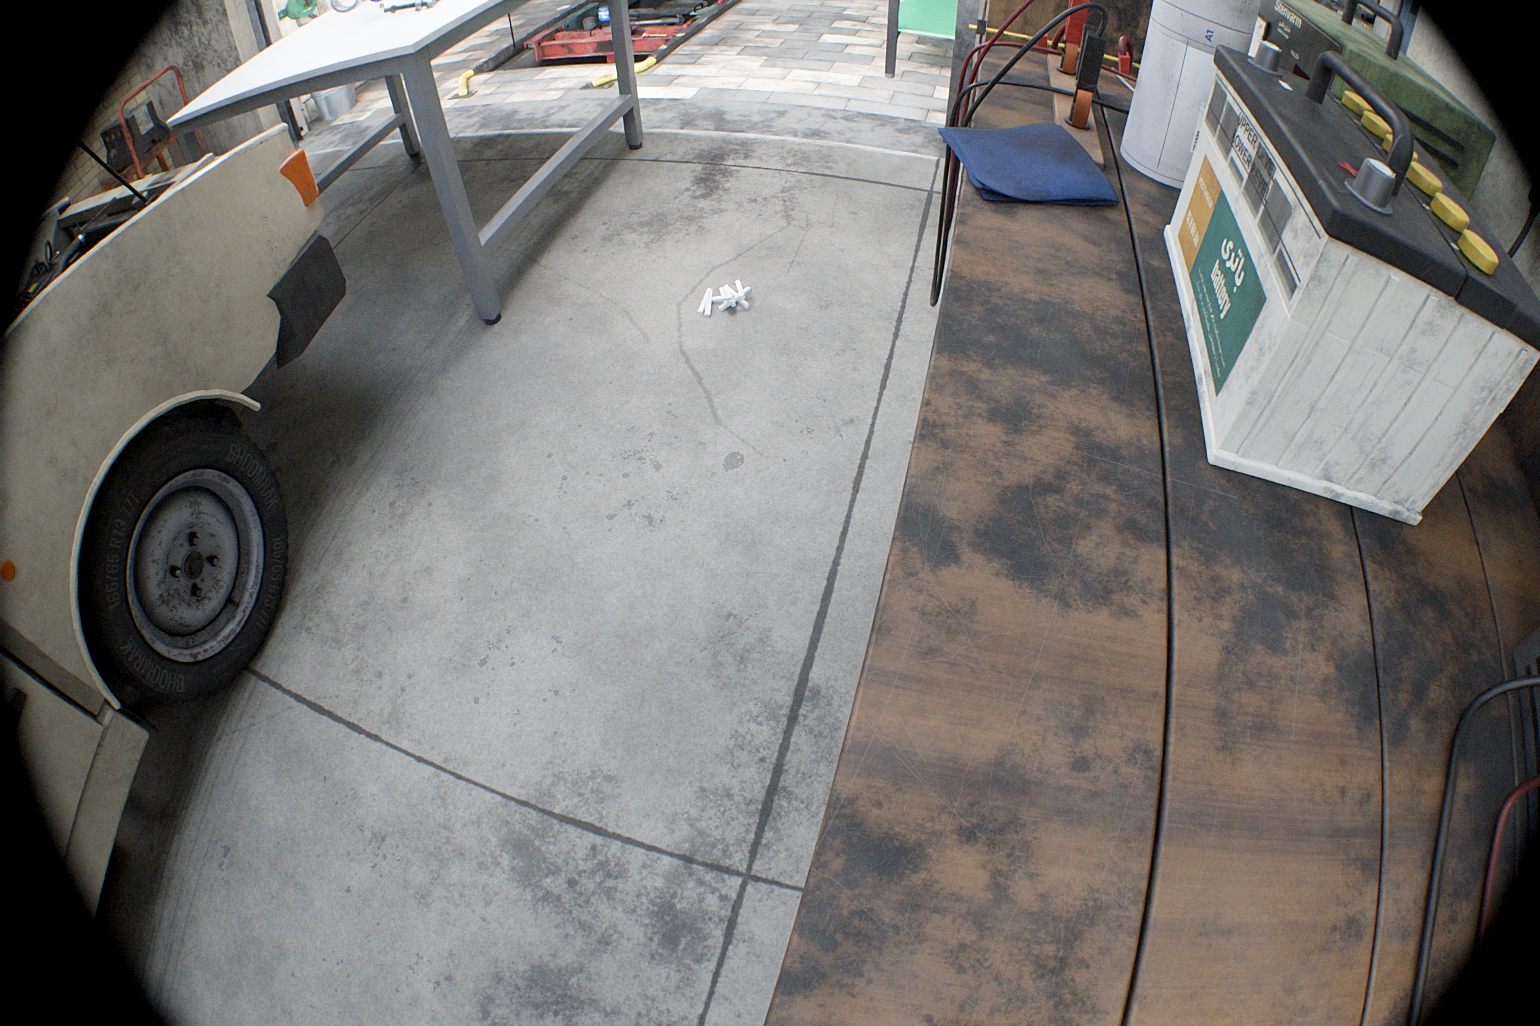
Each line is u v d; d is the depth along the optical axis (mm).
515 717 1143
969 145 543
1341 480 333
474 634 1229
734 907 975
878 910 240
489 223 1605
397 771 1074
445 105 2690
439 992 859
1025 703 286
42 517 594
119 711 796
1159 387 391
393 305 1789
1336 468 328
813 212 1961
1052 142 535
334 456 1475
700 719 1149
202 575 1015
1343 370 276
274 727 1098
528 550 1331
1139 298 438
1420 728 260
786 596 1277
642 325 1684
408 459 1463
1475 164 348
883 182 2068
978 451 361
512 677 1184
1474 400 250
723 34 2998
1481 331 220
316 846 977
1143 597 312
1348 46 342
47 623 611
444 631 1231
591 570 1307
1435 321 232
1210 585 315
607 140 2289
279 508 1183
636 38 3097
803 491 1404
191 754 1041
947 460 357
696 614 1257
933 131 2302
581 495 1402
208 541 1023
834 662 1206
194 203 775
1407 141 208
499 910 952
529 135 2371
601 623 1246
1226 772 262
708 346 1636
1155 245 478
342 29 1311
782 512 1377
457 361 1637
